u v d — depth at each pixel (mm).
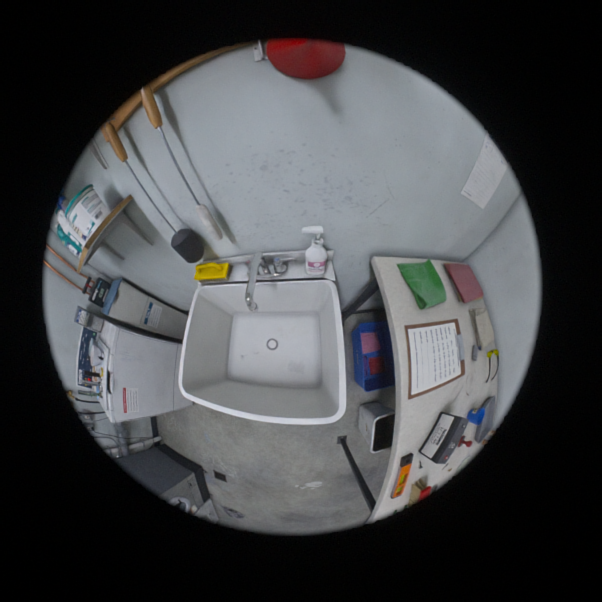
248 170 222
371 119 103
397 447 136
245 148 176
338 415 254
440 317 297
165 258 468
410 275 372
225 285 487
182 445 556
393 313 335
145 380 482
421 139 95
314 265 418
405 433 154
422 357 253
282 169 226
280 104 99
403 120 78
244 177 237
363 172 214
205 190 248
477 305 266
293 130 149
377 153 166
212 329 553
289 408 325
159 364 658
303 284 471
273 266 485
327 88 64
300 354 629
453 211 212
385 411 566
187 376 347
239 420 816
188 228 347
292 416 274
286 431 760
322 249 373
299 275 475
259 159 202
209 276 464
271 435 741
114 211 134
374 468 392
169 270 558
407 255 451
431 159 123
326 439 686
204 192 252
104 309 415
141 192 183
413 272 376
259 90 69
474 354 178
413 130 87
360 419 705
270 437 730
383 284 387
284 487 378
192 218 317
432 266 355
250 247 454
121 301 538
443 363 222
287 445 681
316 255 381
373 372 927
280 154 195
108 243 280
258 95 78
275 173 234
